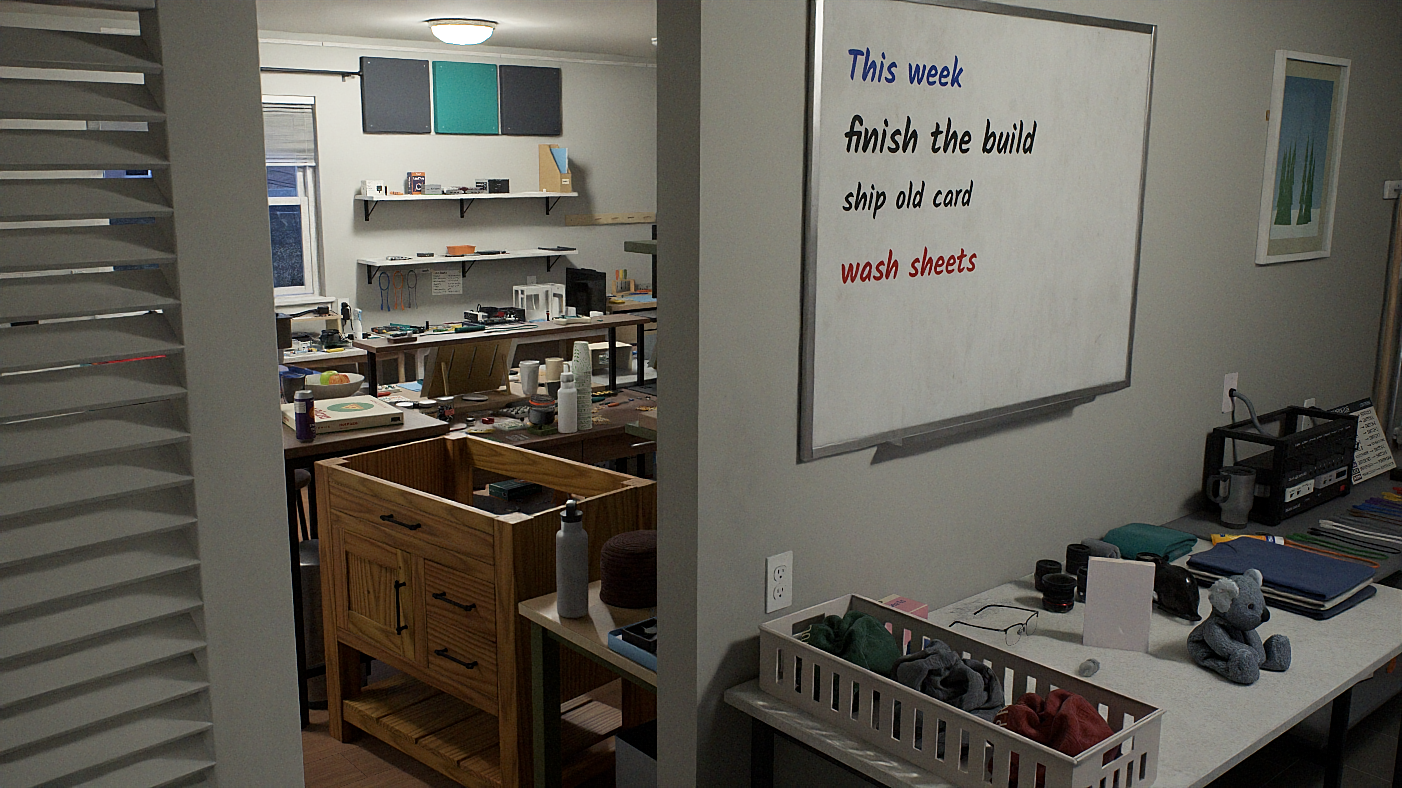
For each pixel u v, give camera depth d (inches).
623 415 191.79
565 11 218.53
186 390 32.76
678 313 85.53
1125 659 96.56
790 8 85.12
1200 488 137.43
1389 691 136.23
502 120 295.46
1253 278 138.22
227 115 32.54
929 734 78.45
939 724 80.52
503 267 303.41
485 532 122.36
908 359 98.91
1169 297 126.27
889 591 102.60
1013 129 103.53
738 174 84.26
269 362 34.40
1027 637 100.82
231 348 33.52
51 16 229.91
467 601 125.83
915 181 96.12
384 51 274.39
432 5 210.81
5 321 29.32
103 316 242.65
